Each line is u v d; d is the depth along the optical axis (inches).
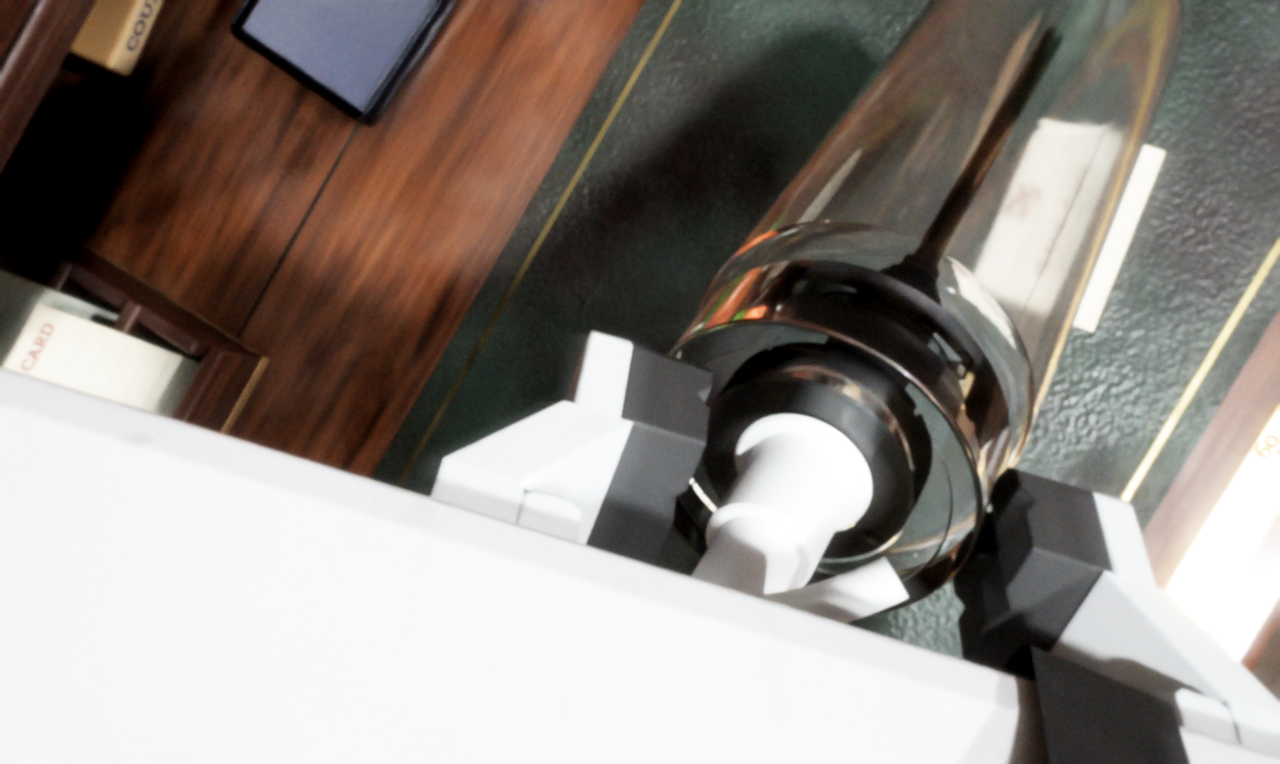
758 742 4.40
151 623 4.04
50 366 18.92
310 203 21.06
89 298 20.46
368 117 20.52
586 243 20.28
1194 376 18.74
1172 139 18.93
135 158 21.60
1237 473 18.59
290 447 20.94
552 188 20.41
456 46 20.77
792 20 19.90
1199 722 5.62
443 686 4.19
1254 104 18.76
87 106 21.78
